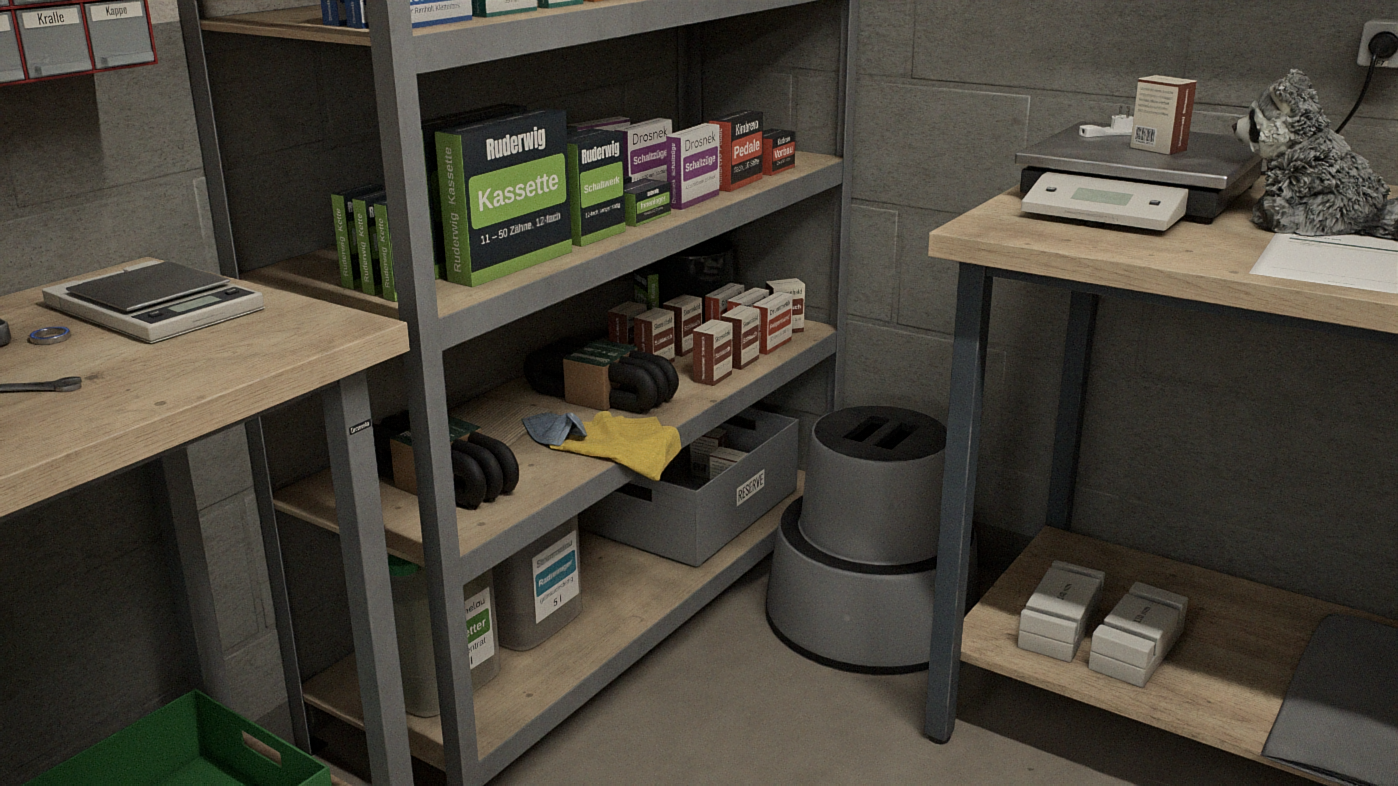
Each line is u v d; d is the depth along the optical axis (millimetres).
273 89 1863
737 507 2569
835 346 2679
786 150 2440
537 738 2072
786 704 2280
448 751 1923
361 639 1632
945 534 2023
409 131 1560
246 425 1945
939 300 2572
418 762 2144
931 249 1824
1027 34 2299
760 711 2262
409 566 1990
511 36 1677
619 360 2300
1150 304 2334
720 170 2295
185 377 1332
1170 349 2338
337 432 1516
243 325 1481
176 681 1947
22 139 1576
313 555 2122
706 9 2031
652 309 2490
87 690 1818
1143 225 1782
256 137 1856
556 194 1898
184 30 1718
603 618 2326
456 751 1911
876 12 2448
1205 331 2292
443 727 1910
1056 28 2266
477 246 1788
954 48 2384
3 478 1120
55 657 1765
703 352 2384
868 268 2641
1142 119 1944
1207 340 2295
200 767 1864
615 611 2347
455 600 1822
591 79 2458
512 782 2095
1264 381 2262
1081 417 2439
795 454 2745
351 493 1541
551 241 1912
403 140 1555
